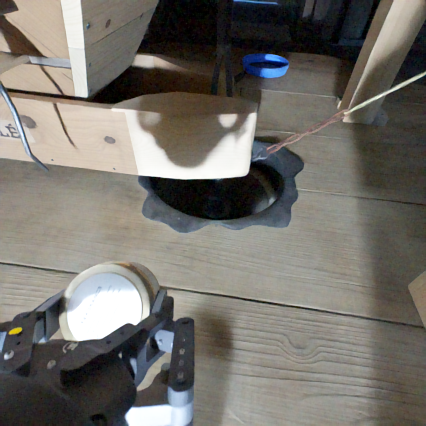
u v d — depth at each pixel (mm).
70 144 456
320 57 1172
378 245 453
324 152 646
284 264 419
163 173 477
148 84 621
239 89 893
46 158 487
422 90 940
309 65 1093
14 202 491
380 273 414
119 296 191
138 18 466
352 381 312
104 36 367
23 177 540
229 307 367
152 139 428
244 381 307
